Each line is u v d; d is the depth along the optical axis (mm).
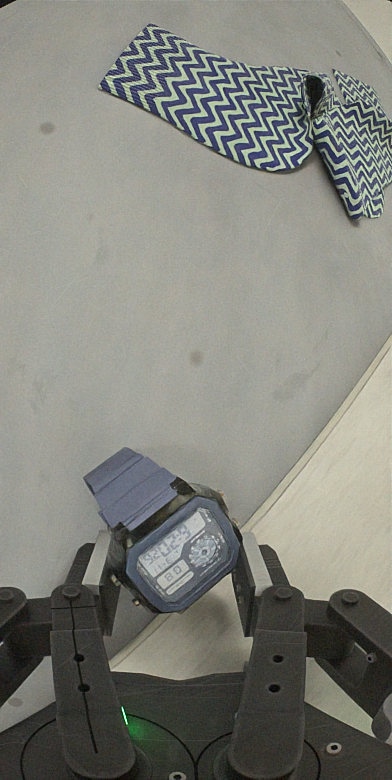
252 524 194
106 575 106
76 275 139
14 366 130
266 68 174
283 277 193
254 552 123
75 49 118
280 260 191
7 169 118
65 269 137
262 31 172
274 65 180
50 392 139
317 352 210
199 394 173
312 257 203
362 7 909
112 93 132
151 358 159
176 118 150
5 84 107
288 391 201
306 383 208
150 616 170
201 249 166
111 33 125
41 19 104
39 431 138
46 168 126
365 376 236
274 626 84
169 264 159
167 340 162
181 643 153
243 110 168
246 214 178
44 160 125
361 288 229
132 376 156
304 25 193
